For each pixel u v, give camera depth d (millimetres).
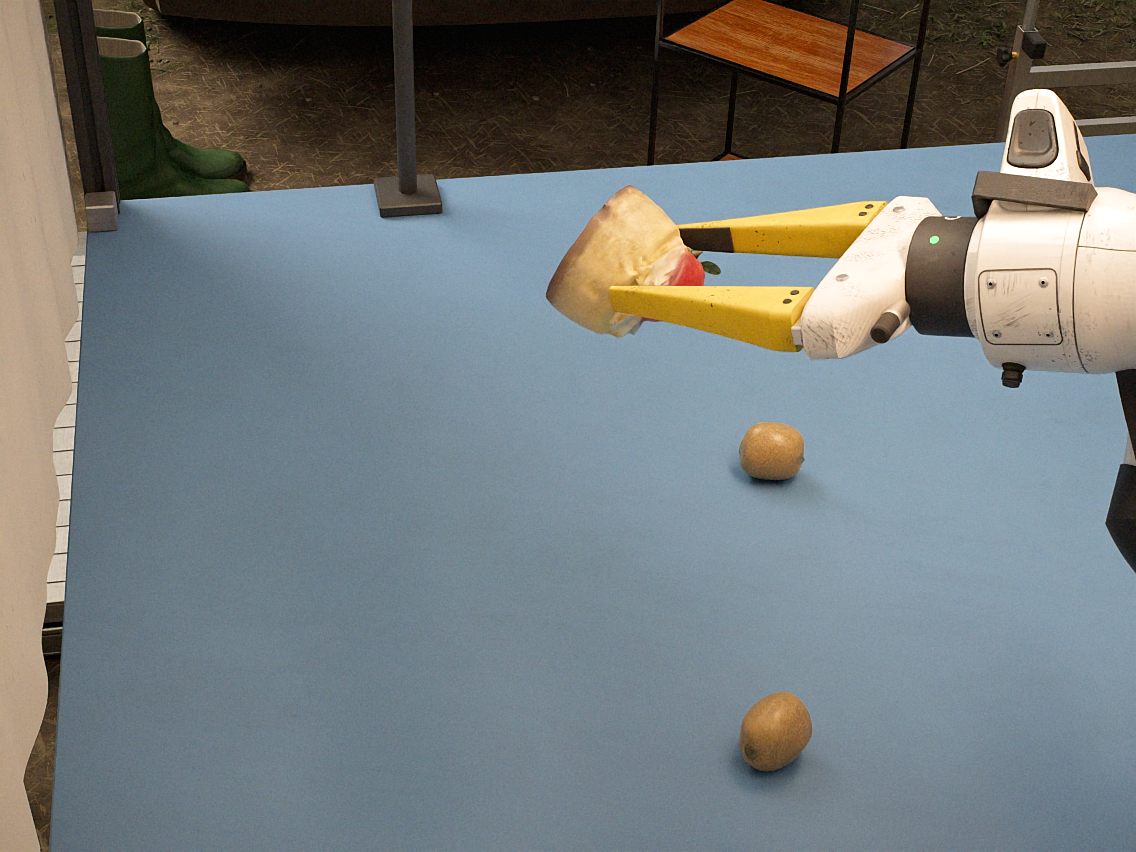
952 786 1084
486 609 1201
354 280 1542
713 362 1456
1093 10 4366
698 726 1118
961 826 1058
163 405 1381
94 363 1425
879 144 3733
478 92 3876
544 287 1543
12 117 1217
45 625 2377
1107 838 1054
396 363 1439
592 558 1248
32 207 1270
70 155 3577
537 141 3694
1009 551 1269
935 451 1365
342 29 4126
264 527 1264
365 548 1249
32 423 1177
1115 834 1057
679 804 1065
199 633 1173
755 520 1289
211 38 4061
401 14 1536
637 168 1729
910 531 1284
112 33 3240
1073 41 4207
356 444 1348
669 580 1232
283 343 1458
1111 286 764
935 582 1239
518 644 1174
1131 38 4222
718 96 3898
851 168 1743
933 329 836
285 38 4075
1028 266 780
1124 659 1181
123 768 1074
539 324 1494
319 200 1656
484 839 1038
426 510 1286
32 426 1176
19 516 1112
